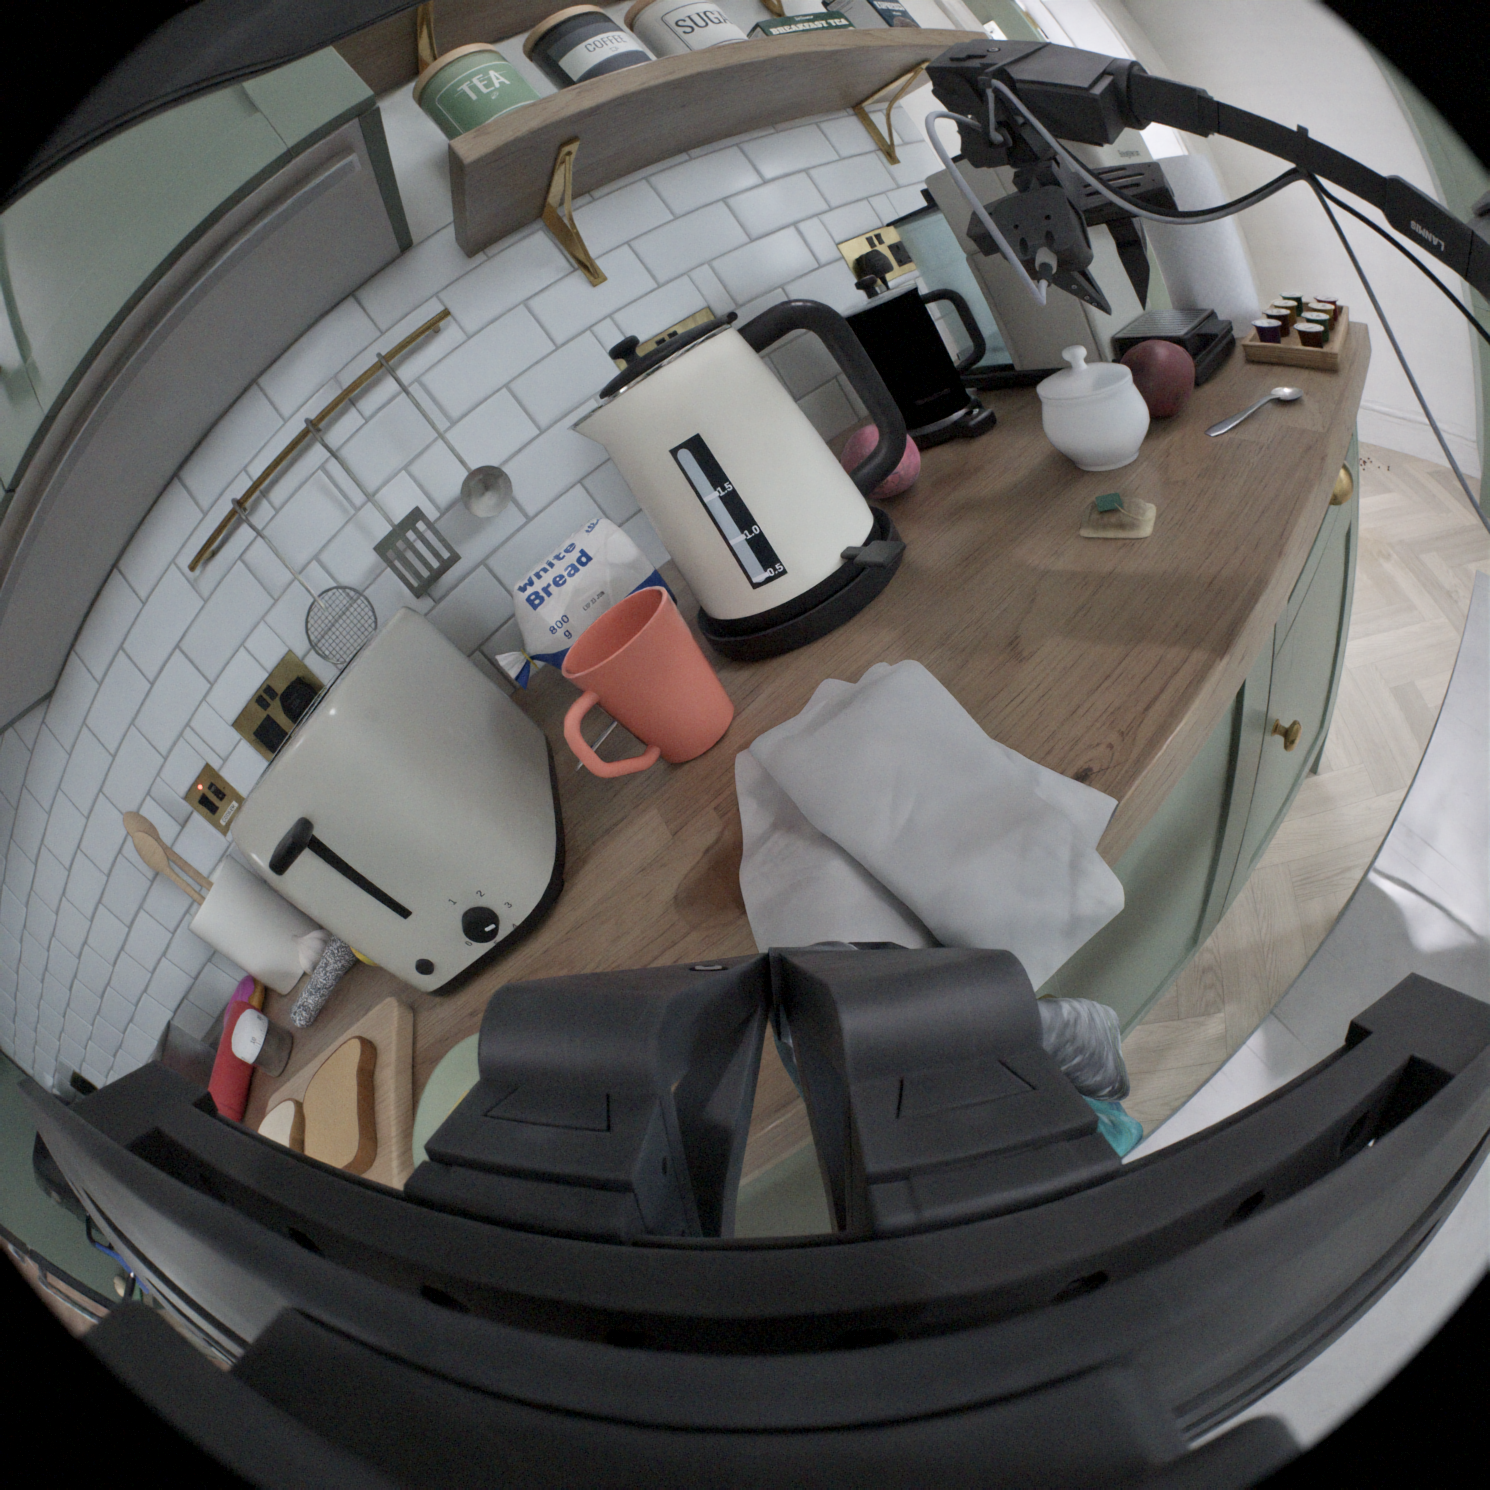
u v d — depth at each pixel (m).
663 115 0.350
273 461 0.428
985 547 0.367
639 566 0.518
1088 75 0.101
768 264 0.601
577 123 0.291
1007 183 0.330
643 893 0.311
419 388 0.505
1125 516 0.291
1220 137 0.687
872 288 0.464
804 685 0.368
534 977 0.307
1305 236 0.745
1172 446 0.327
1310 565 0.350
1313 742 0.667
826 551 0.375
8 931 0.319
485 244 0.447
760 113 0.439
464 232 0.394
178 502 0.404
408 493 0.549
